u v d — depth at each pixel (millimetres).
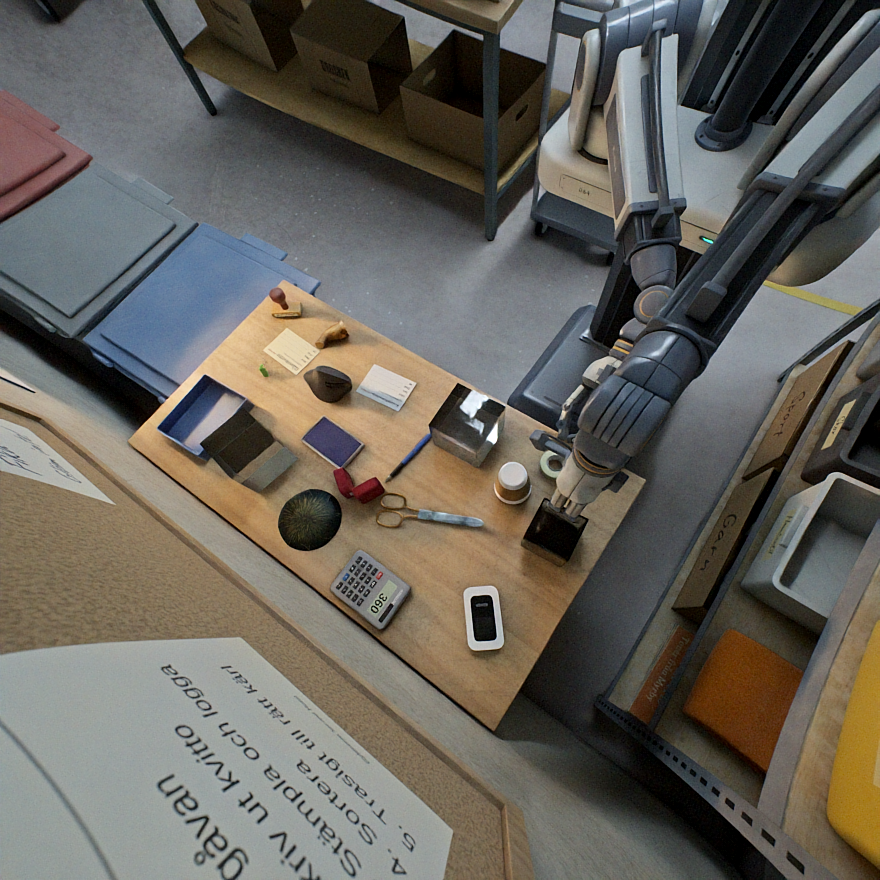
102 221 1384
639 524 1719
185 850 175
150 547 435
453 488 855
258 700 300
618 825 729
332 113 2347
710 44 892
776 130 744
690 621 1500
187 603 371
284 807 222
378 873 227
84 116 2881
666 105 743
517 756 689
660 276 726
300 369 982
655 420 420
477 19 1436
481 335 2084
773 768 676
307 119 2351
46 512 357
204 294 1246
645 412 424
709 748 1019
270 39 2582
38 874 152
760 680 992
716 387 1880
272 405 959
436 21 2912
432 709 618
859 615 702
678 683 1070
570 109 894
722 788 735
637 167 738
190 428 954
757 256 517
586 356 1697
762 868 1312
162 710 228
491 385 1989
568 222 2068
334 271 2301
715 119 867
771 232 536
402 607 790
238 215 2507
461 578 797
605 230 2031
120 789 179
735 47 859
